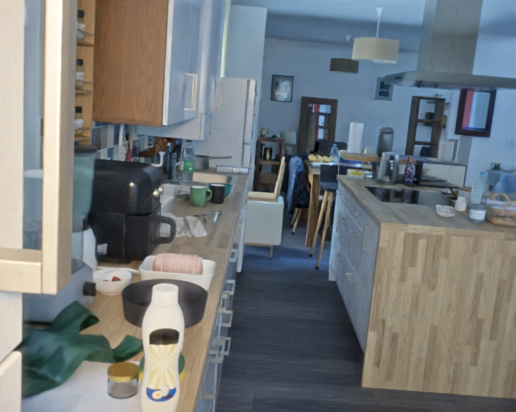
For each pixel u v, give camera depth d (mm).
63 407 1006
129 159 2930
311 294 4430
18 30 238
